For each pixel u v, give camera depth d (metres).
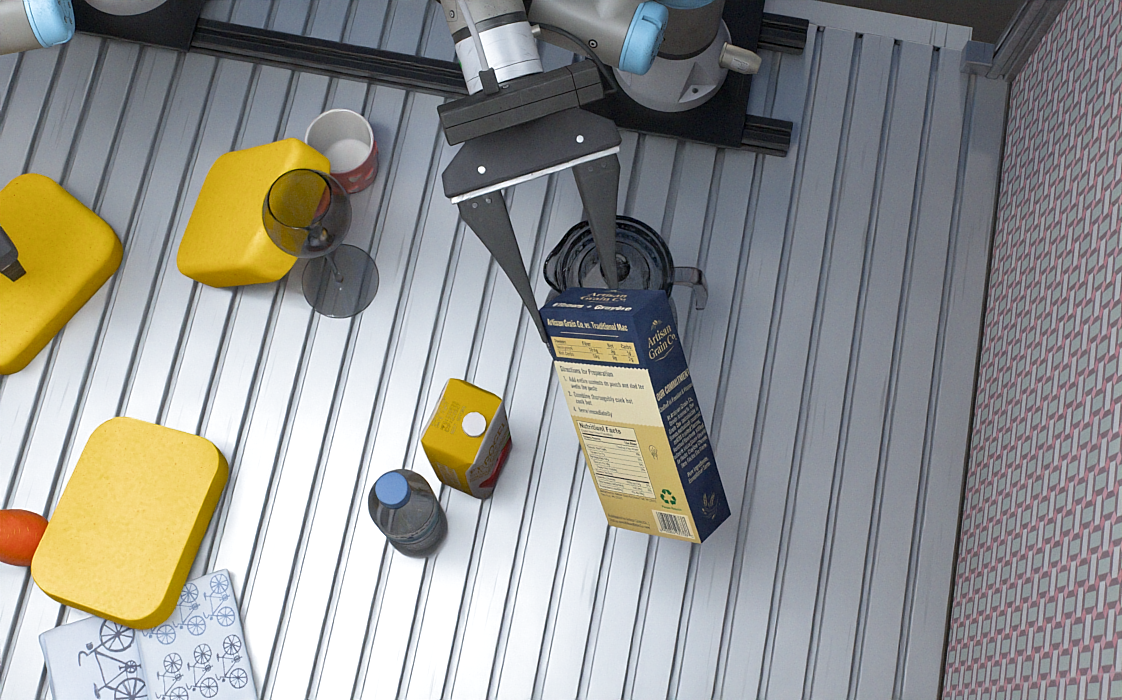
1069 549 1.069
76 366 1.450
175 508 1.355
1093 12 1.269
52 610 1.384
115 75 1.539
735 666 1.369
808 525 1.406
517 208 1.497
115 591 1.324
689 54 1.407
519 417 1.436
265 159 1.369
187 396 1.442
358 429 1.432
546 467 1.422
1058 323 1.203
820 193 1.502
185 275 1.428
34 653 1.372
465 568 1.395
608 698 1.361
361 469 1.433
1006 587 1.215
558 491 1.415
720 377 1.459
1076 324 1.152
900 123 1.523
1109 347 1.061
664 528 1.160
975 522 1.356
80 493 1.360
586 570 1.394
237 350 1.455
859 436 1.430
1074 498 1.078
